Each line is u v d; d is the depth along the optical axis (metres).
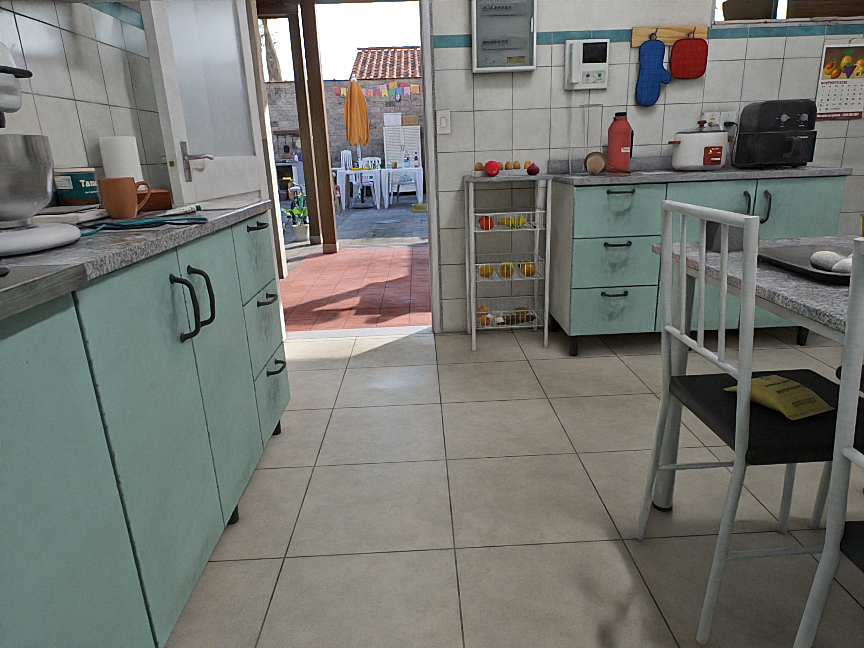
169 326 1.155
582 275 2.650
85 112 1.783
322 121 5.618
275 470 1.895
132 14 2.112
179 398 1.187
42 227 1.001
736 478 1.060
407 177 11.645
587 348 2.922
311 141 6.343
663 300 1.289
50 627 0.761
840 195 2.581
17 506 0.710
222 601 1.343
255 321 1.744
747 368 0.991
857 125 2.996
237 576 1.422
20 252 0.924
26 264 0.847
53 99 1.628
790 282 1.021
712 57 2.871
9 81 0.926
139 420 1.019
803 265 1.052
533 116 2.925
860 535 0.799
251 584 1.393
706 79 2.901
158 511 1.074
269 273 1.928
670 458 1.559
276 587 1.381
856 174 3.073
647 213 2.574
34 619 0.731
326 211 5.881
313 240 6.635
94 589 0.862
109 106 1.925
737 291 1.167
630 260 2.637
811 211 2.598
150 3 1.938
